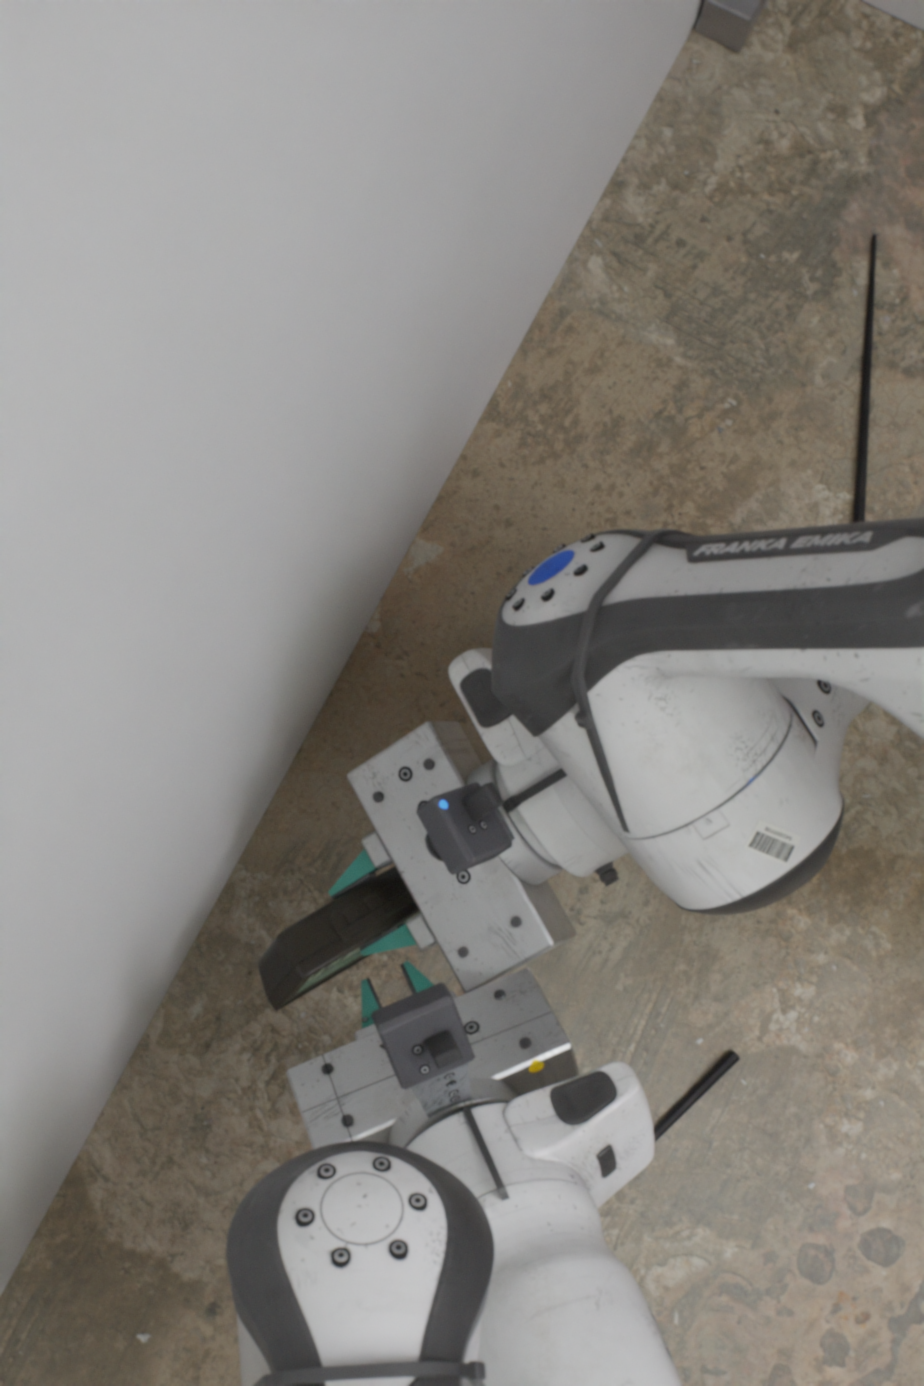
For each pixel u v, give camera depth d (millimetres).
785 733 639
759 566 551
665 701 610
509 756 754
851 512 1025
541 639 611
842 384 1038
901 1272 953
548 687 613
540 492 1024
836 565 523
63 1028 711
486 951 786
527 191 777
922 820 995
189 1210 952
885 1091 969
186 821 746
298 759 995
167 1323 942
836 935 983
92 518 405
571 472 1026
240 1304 543
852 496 1026
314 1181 554
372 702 1001
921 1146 964
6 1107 677
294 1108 962
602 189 1045
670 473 1027
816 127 1065
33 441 343
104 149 305
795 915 985
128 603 474
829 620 507
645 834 649
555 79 702
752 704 628
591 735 616
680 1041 972
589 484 1025
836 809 653
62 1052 738
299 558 690
